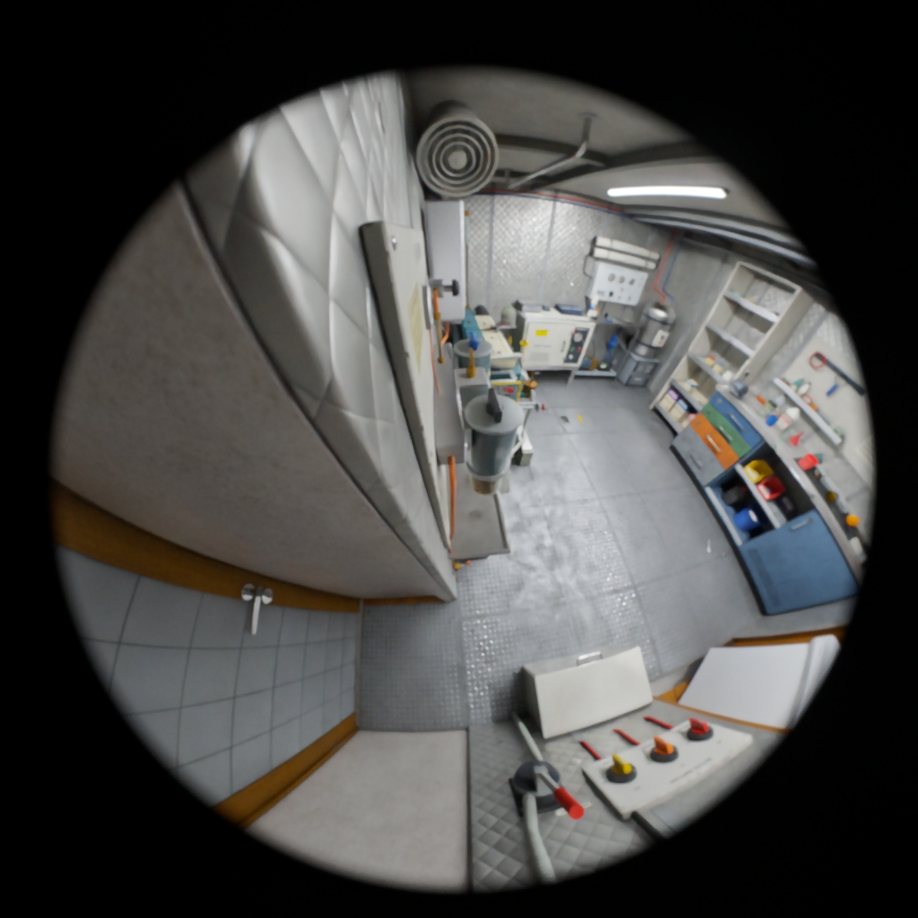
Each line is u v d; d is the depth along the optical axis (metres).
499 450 0.420
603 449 2.070
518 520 1.665
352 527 0.203
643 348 2.352
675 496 1.727
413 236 0.226
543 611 1.290
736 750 0.244
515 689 1.042
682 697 0.830
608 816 0.252
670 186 0.598
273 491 0.211
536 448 2.087
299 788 0.395
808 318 0.699
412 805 0.403
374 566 0.530
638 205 1.175
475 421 0.384
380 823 0.317
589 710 0.746
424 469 0.301
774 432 1.034
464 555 0.744
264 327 0.059
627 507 1.691
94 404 0.077
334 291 0.077
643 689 0.761
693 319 1.798
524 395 1.678
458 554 0.747
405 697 1.025
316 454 0.114
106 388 0.074
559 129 0.404
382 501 0.169
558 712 0.759
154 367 0.053
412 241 0.214
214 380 0.067
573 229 1.582
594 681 0.820
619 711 0.722
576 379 2.828
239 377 0.070
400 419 0.201
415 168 0.438
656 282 1.896
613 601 1.287
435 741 0.819
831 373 0.647
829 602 0.545
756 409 1.193
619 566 1.420
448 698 1.026
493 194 1.346
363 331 0.112
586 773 0.419
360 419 0.107
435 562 0.381
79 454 0.103
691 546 1.447
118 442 0.112
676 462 1.960
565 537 1.572
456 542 0.789
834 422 0.694
